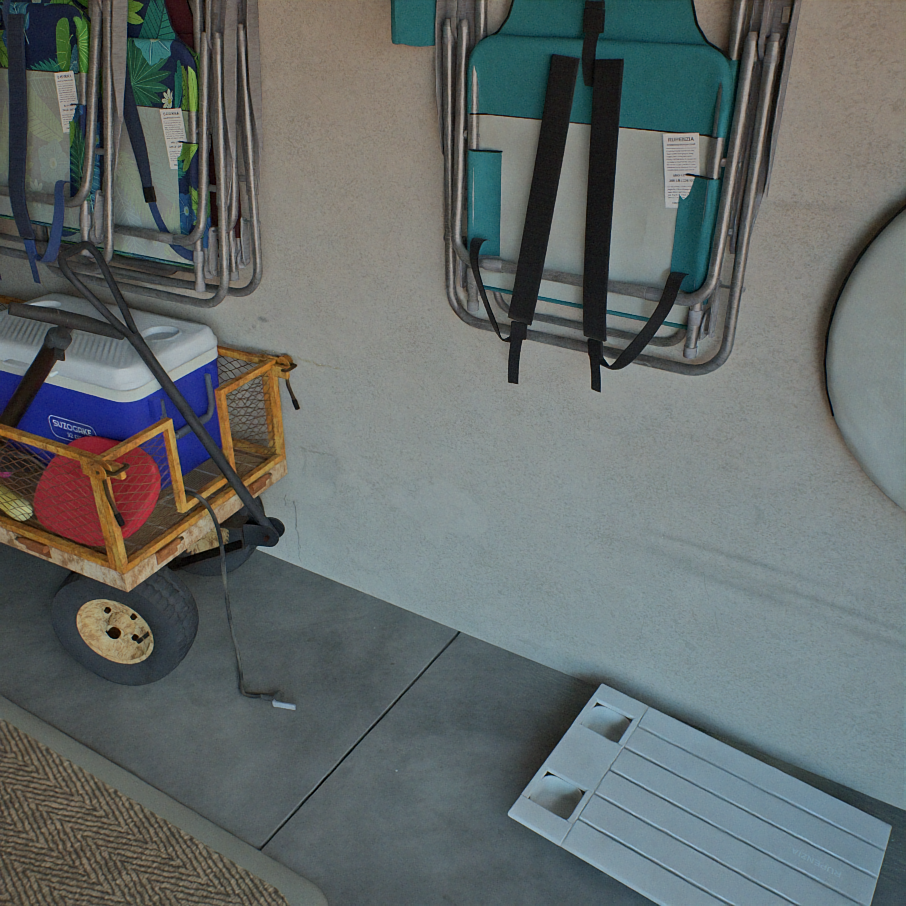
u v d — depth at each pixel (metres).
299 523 2.347
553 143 1.465
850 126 1.306
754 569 1.698
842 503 1.553
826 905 1.533
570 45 1.400
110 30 1.743
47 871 1.611
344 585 2.352
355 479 2.166
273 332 2.101
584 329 1.571
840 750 1.768
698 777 1.744
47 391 1.994
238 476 2.010
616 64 1.366
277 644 2.151
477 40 1.504
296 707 1.973
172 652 1.942
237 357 2.105
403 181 1.743
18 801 1.743
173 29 1.742
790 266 1.432
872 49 1.252
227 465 1.987
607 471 1.778
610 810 1.666
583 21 1.377
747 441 1.597
